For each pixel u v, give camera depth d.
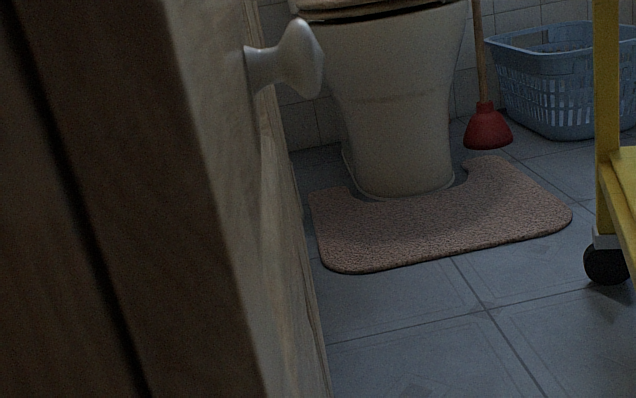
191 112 0.081
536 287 0.954
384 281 1.056
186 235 0.086
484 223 1.174
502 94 1.946
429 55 1.199
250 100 0.245
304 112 1.889
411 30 1.153
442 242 1.131
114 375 0.093
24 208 0.082
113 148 0.081
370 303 0.996
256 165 0.201
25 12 0.074
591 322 0.847
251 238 0.123
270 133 0.420
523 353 0.811
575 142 1.543
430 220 1.231
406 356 0.849
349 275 1.098
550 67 1.463
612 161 0.805
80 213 0.087
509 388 0.753
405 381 0.800
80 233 0.086
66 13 0.074
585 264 0.918
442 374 0.800
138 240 0.086
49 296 0.087
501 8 1.852
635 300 0.877
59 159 0.084
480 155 1.578
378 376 0.819
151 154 0.082
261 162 0.348
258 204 0.175
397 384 0.797
